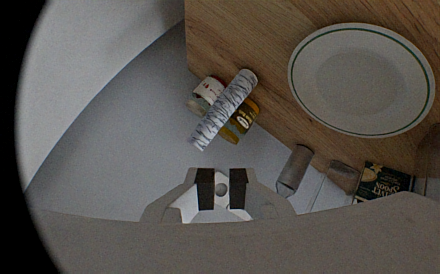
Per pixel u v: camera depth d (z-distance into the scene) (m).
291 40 0.214
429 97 0.147
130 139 0.371
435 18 0.105
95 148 0.327
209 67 0.390
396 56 0.141
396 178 0.313
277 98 0.351
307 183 0.572
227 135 0.374
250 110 0.402
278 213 0.061
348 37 0.154
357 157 0.372
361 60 0.177
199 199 0.075
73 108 0.254
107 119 0.352
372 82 0.191
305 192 0.561
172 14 0.374
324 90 0.250
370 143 0.303
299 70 0.230
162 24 0.368
